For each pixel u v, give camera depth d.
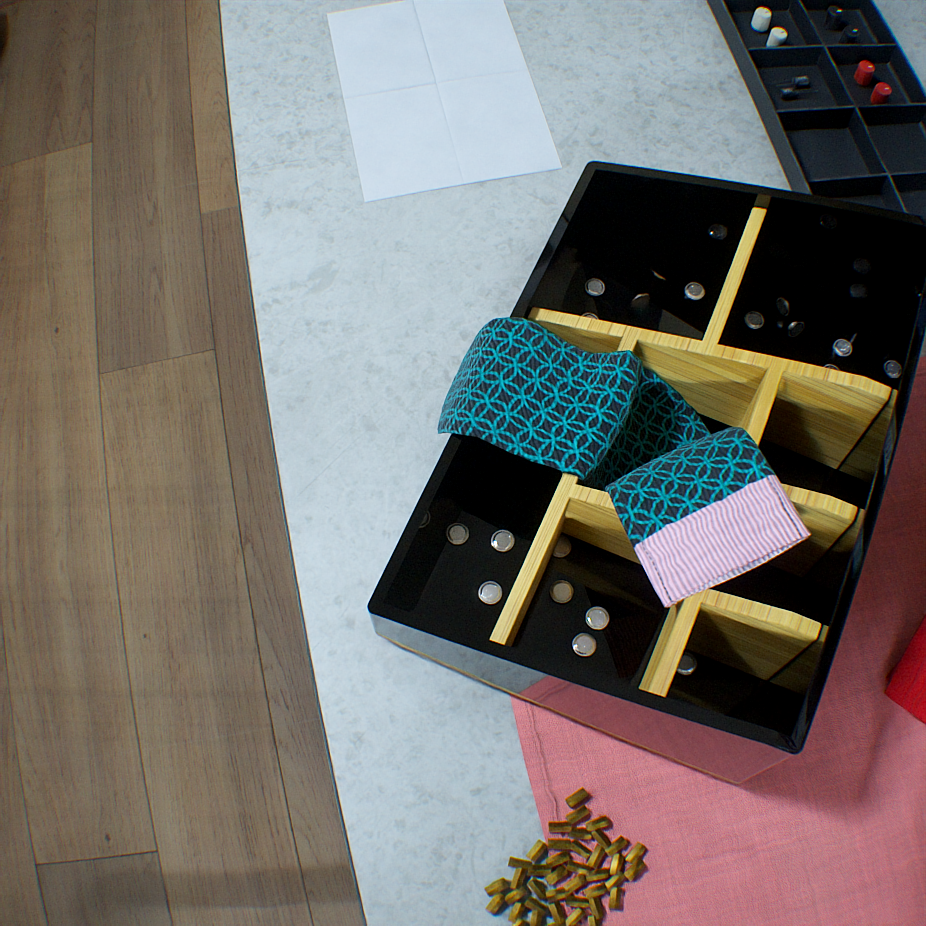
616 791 0.521
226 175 1.773
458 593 0.555
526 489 0.579
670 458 0.520
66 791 1.361
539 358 0.550
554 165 0.673
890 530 0.579
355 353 0.617
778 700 0.482
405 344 0.620
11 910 1.284
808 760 0.528
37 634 1.450
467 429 0.532
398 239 0.649
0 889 1.296
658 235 0.637
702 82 0.708
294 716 1.418
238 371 1.623
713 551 0.480
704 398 0.575
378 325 0.625
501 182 0.668
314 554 0.569
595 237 0.645
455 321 0.627
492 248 0.648
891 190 0.652
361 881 0.502
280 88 0.699
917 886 0.499
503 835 0.513
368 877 0.503
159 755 1.389
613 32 0.725
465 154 0.675
